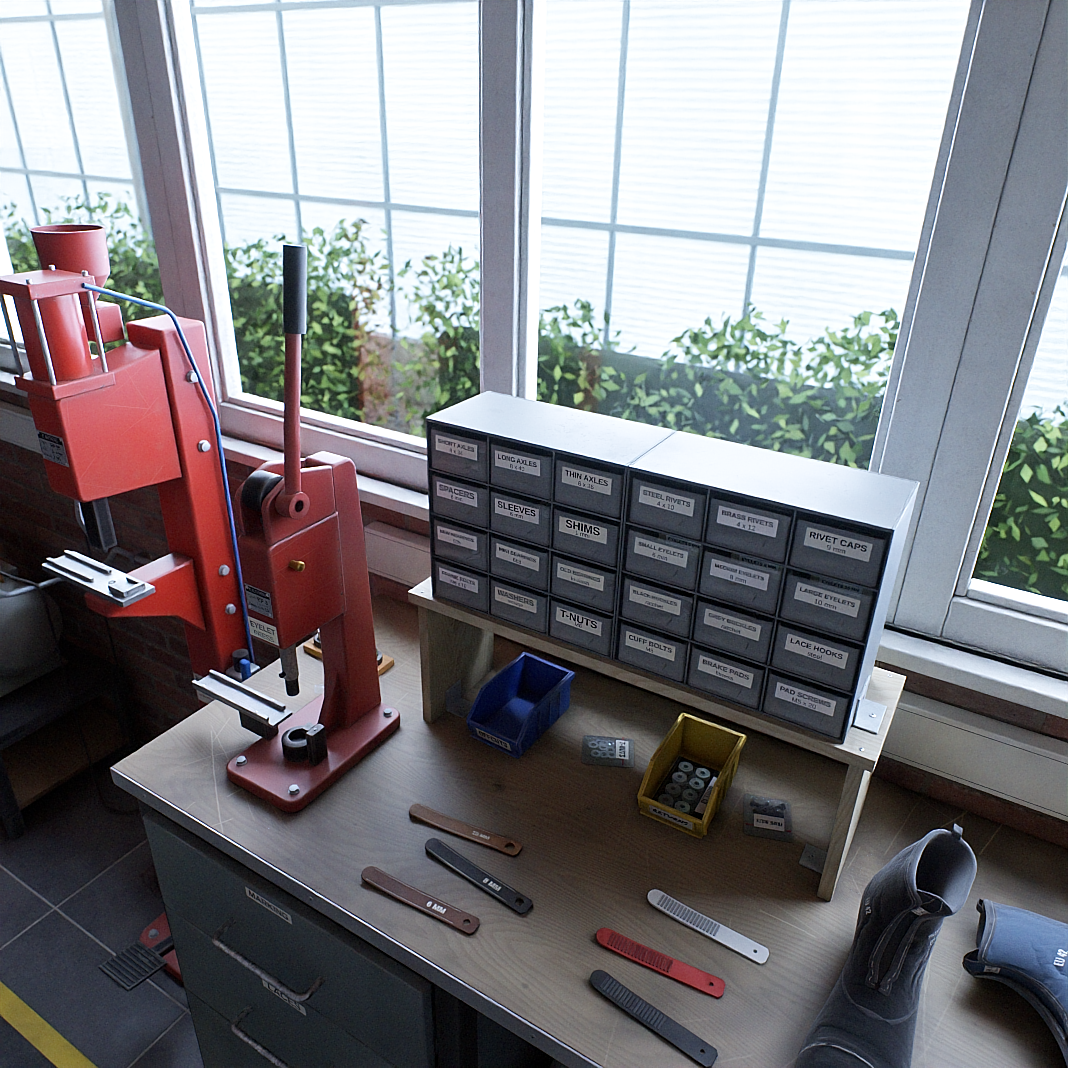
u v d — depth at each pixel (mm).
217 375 1840
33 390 1295
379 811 1210
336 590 1218
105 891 2140
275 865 1119
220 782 1254
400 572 1646
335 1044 1227
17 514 2513
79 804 2403
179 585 1590
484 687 1355
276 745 1298
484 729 1321
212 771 1274
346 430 1702
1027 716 1148
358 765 1294
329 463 1157
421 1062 1106
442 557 1230
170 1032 1820
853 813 1020
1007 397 1042
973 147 965
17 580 2306
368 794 1240
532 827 1190
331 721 1324
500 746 1335
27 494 2431
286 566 1117
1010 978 946
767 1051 912
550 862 1135
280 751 1286
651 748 1345
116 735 2520
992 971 956
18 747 2463
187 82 1593
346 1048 1212
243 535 1110
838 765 1320
